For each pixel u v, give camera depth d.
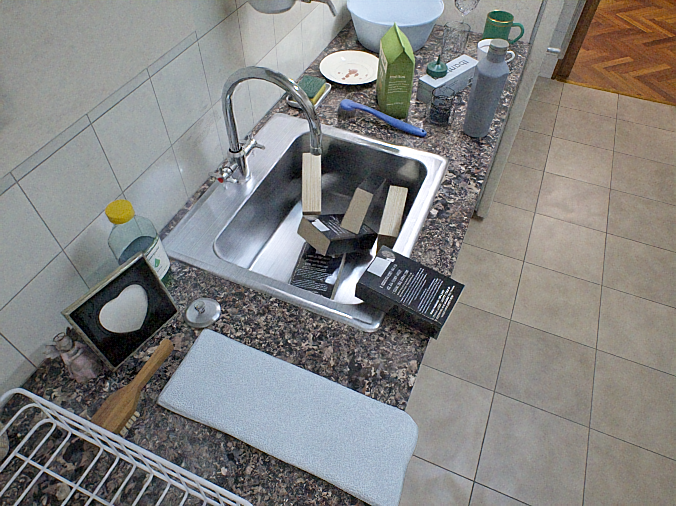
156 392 0.789
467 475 1.553
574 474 1.558
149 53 0.393
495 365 1.803
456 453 1.597
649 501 1.509
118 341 0.796
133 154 0.872
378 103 1.315
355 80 1.397
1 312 0.716
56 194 0.742
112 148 0.820
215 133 1.100
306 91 1.295
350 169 1.280
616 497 1.515
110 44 0.354
